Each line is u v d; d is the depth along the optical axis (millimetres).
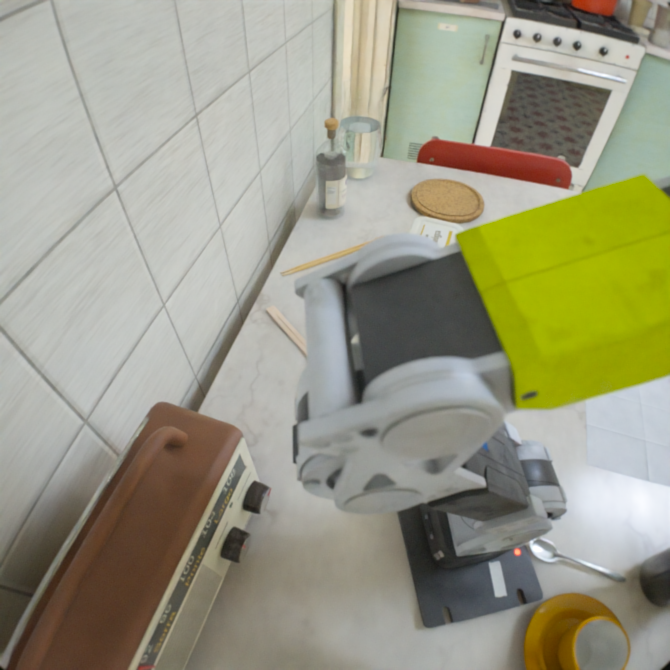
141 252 392
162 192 404
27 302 272
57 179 274
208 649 356
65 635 233
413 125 2015
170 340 480
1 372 259
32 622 235
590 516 440
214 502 310
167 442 297
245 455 355
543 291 130
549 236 142
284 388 546
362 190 859
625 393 547
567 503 451
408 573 405
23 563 299
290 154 761
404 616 379
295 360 575
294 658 354
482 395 120
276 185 723
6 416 269
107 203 331
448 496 232
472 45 1673
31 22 215
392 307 153
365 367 142
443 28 1651
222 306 605
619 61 1516
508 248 146
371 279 166
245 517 407
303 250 730
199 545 299
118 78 305
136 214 372
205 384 603
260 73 557
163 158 392
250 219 641
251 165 601
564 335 119
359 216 799
